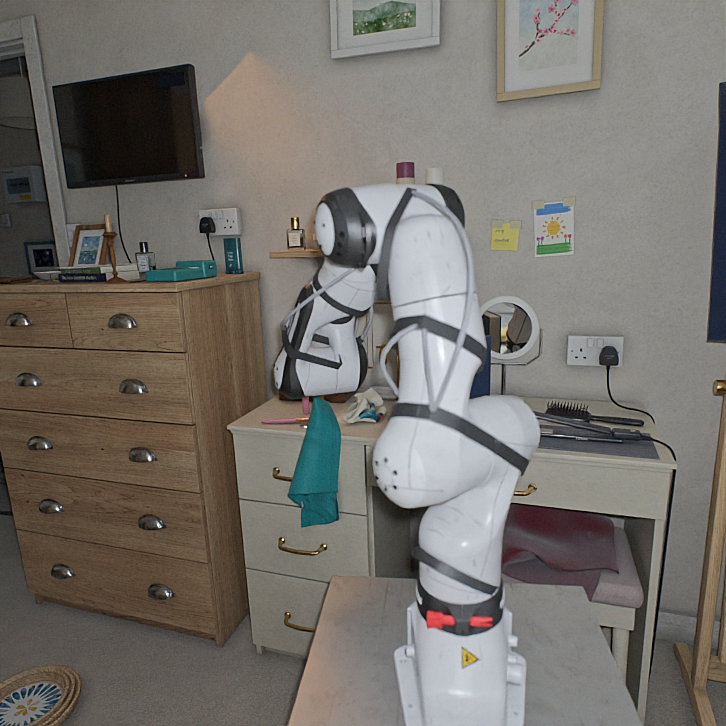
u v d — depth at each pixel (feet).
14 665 5.455
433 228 2.126
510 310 4.951
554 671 2.482
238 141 5.786
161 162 5.675
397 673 2.467
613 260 4.892
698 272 4.701
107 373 5.160
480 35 4.826
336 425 4.504
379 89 5.206
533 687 2.399
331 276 2.886
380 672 2.513
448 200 2.450
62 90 5.863
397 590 3.094
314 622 5.080
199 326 5.020
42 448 5.578
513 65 4.733
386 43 5.003
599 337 4.985
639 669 4.293
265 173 5.770
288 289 5.991
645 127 4.586
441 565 2.238
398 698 2.367
